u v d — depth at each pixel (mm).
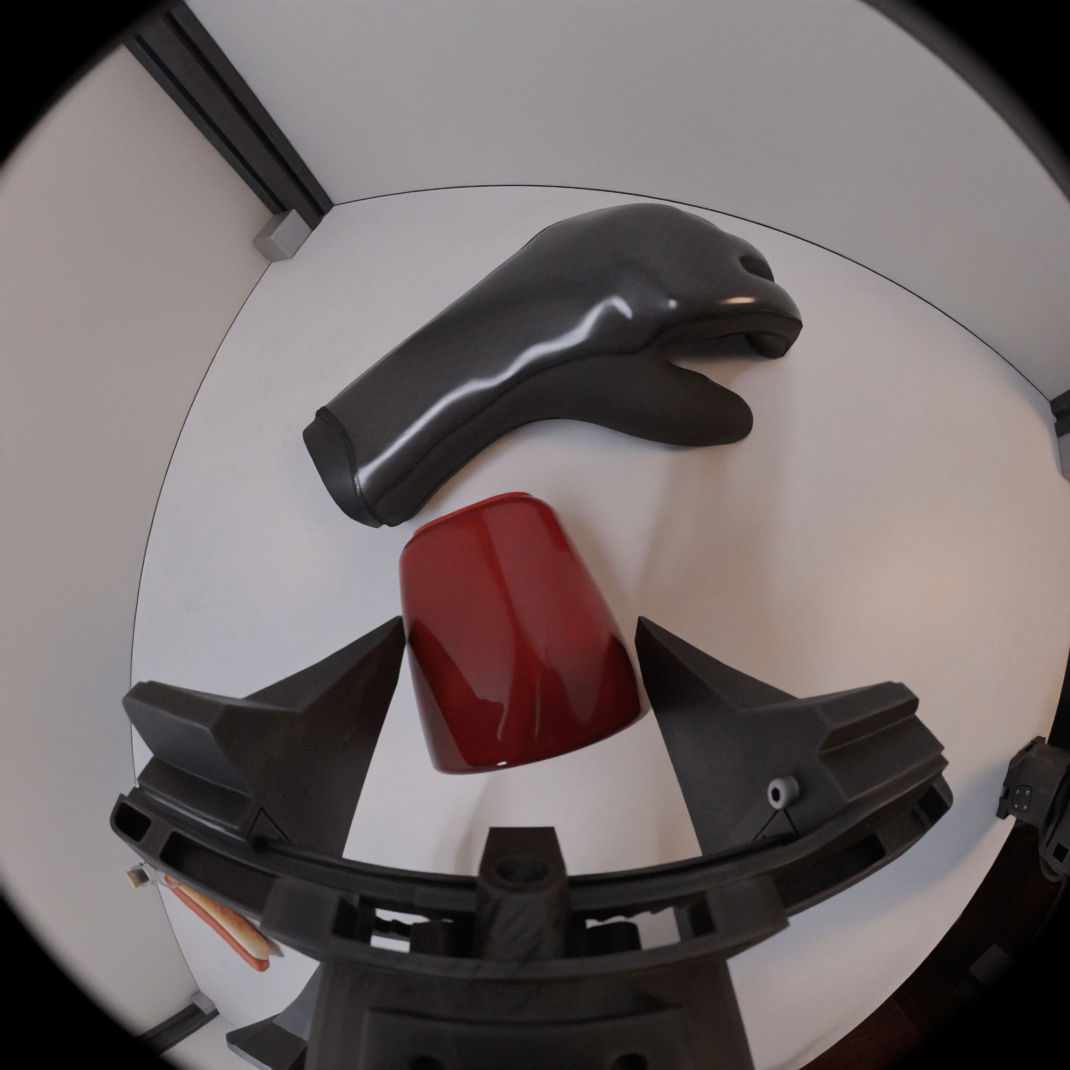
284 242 252
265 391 239
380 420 157
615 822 157
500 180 235
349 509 161
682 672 91
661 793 156
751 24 55
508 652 107
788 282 189
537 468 193
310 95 139
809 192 152
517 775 169
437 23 91
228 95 104
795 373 179
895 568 153
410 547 131
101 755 176
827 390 175
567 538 129
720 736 73
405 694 184
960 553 143
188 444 251
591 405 155
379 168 230
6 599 95
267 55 85
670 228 120
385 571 197
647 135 163
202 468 240
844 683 149
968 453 149
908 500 156
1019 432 138
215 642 212
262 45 73
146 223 134
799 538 166
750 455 177
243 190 202
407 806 174
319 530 209
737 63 86
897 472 160
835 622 156
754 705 69
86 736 162
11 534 101
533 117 169
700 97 120
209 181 164
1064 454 114
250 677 202
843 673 150
